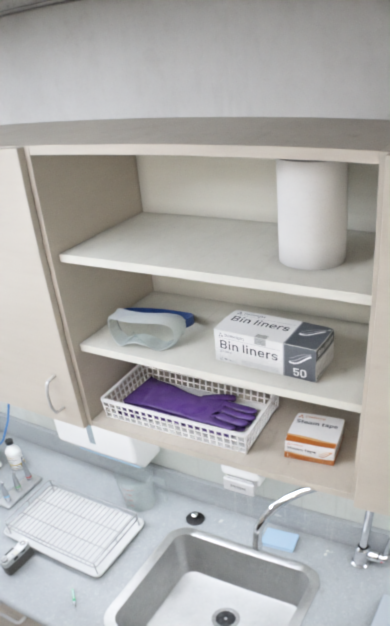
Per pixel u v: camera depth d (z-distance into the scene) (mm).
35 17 1138
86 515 1623
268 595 1548
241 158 1087
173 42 1032
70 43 1135
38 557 1524
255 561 1499
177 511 1672
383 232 695
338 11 866
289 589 1490
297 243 872
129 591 1403
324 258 876
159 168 1187
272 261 932
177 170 1169
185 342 1124
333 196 827
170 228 1134
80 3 1073
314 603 1329
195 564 1641
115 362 1279
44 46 1168
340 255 889
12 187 962
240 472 1427
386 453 869
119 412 1235
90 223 1111
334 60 915
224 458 1093
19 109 1292
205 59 1022
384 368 794
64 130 1071
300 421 1109
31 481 1812
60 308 1090
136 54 1081
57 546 1558
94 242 1090
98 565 1447
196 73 1045
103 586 1424
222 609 1523
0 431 2091
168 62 1059
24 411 1967
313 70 941
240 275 887
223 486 1631
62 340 1117
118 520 1646
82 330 1152
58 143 908
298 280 854
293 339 965
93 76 1153
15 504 1729
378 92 909
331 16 876
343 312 1154
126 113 1163
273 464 1066
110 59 1113
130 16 1041
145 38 1053
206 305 1271
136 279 1294
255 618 1486
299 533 1554
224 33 978
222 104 1055
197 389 1315
